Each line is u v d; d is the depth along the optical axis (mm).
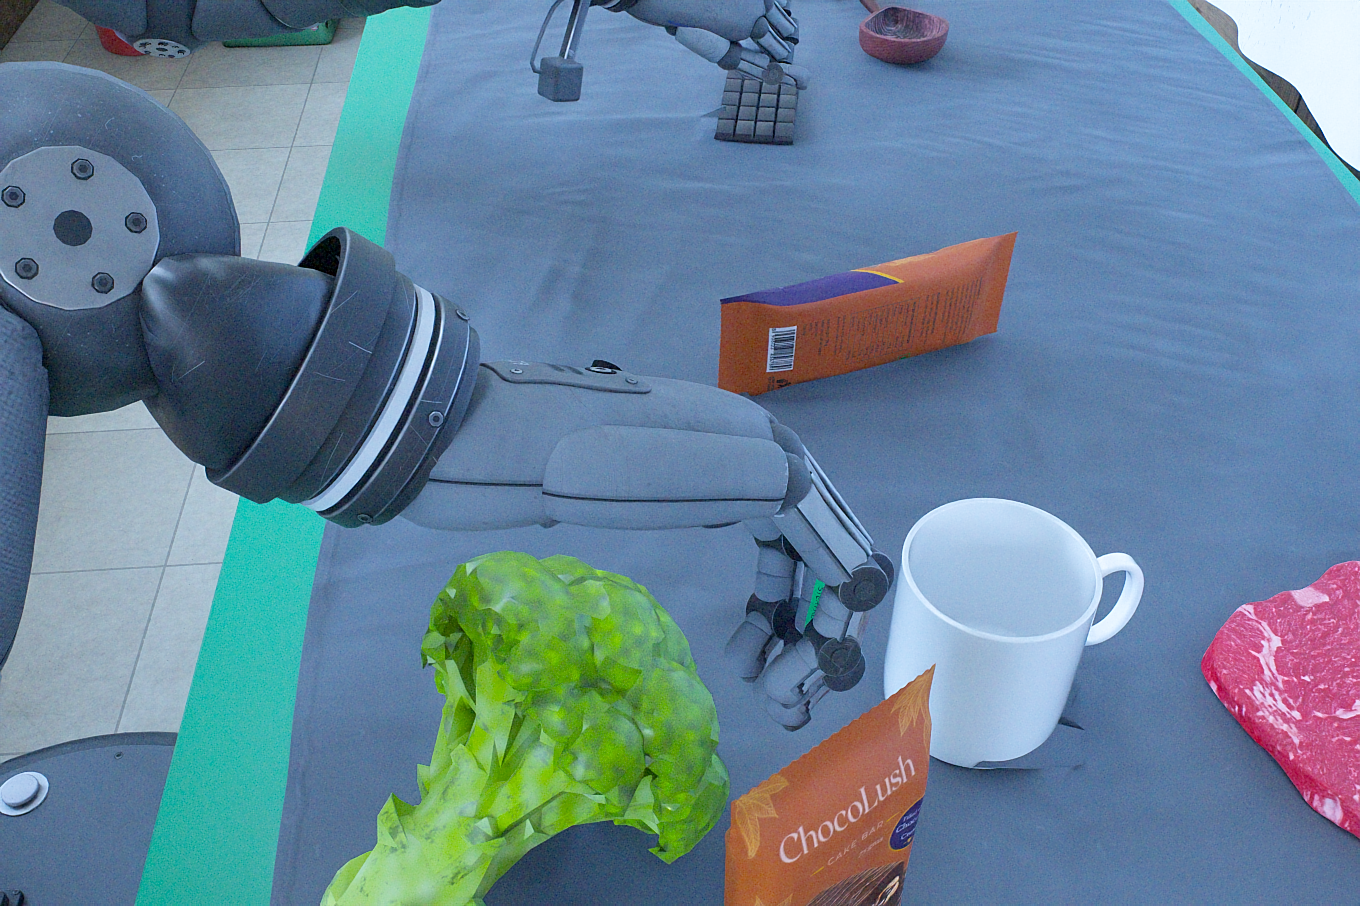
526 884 533
